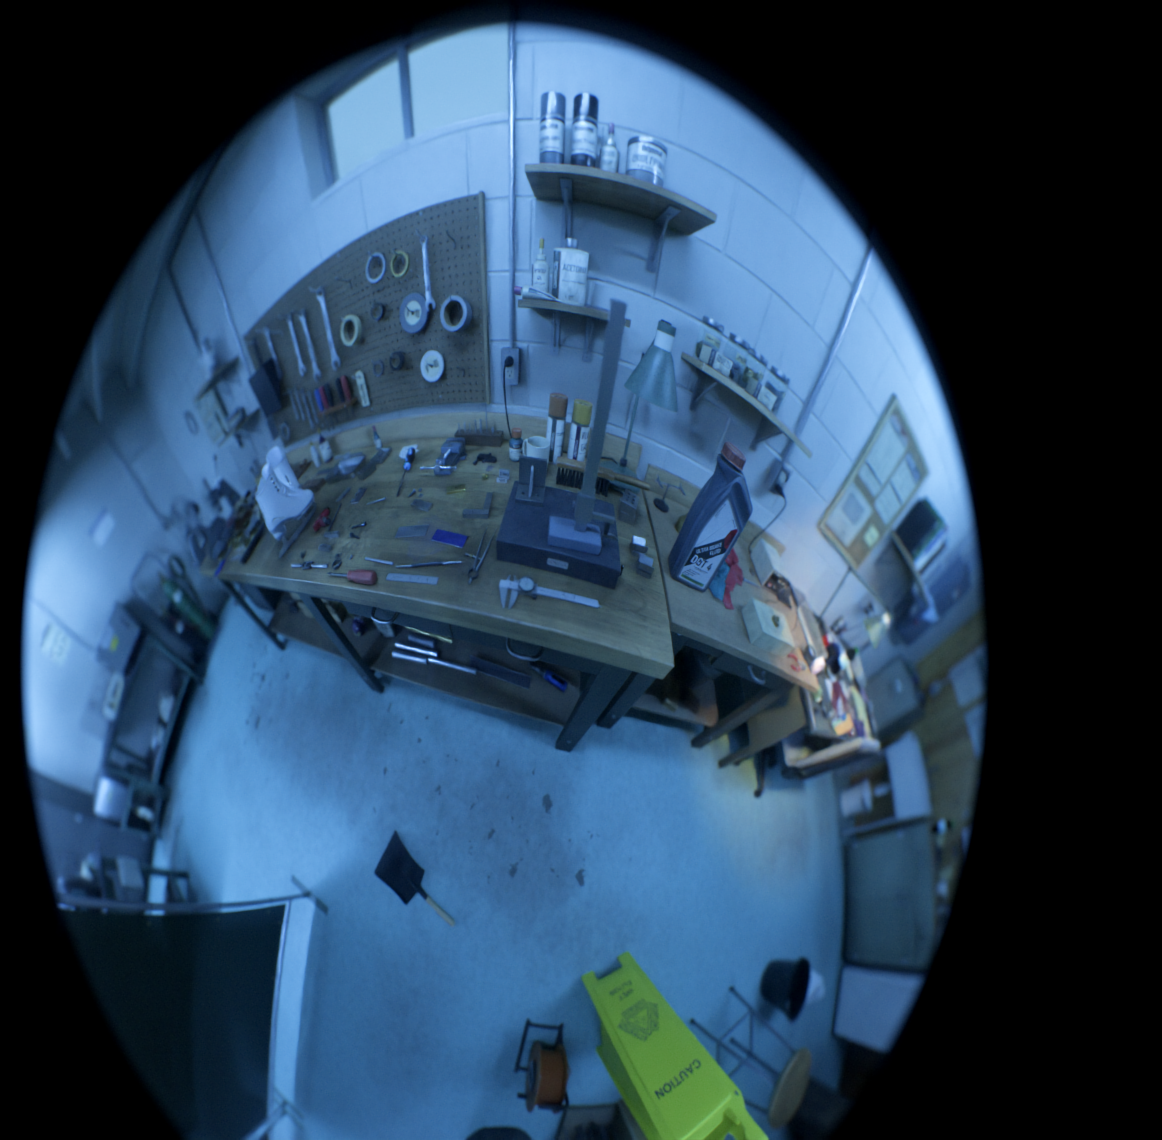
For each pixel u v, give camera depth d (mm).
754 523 699
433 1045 673
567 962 871
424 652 1260
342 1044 587
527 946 915
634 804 1165
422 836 1127
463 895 1018
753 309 222
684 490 777
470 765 1275
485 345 607
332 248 294
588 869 1054
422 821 1157
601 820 1146
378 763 1268
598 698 776
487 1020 752
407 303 489
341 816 1137
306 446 950
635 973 704
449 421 852
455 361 662
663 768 1228
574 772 1251
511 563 583
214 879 796
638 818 1134
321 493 814
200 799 1007
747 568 699
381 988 782
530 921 966
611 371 272
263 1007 428
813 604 745
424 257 371
